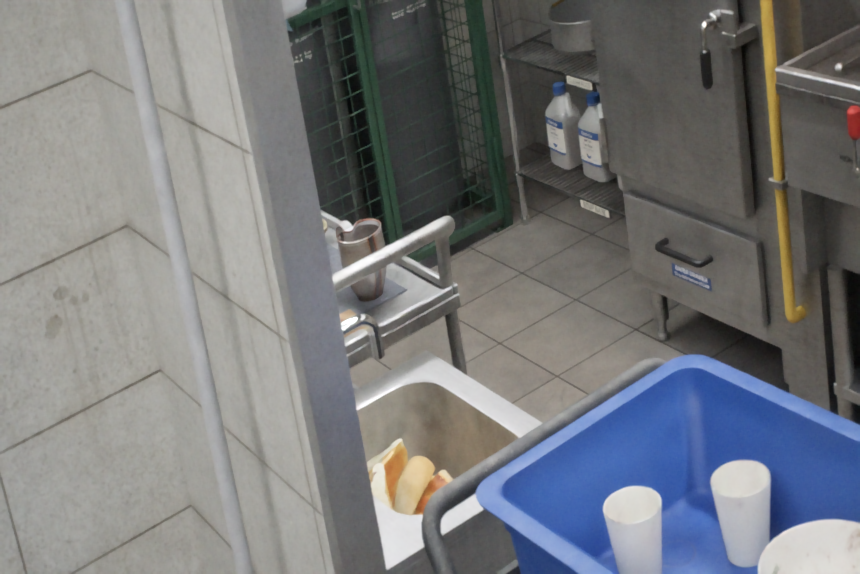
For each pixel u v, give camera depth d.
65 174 2.304
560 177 5.180
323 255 1.865
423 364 2.551
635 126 4.137
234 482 2.076
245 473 2.217
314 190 1.841
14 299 2.300
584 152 5.091
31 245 2.298
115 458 2.438
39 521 2.392
